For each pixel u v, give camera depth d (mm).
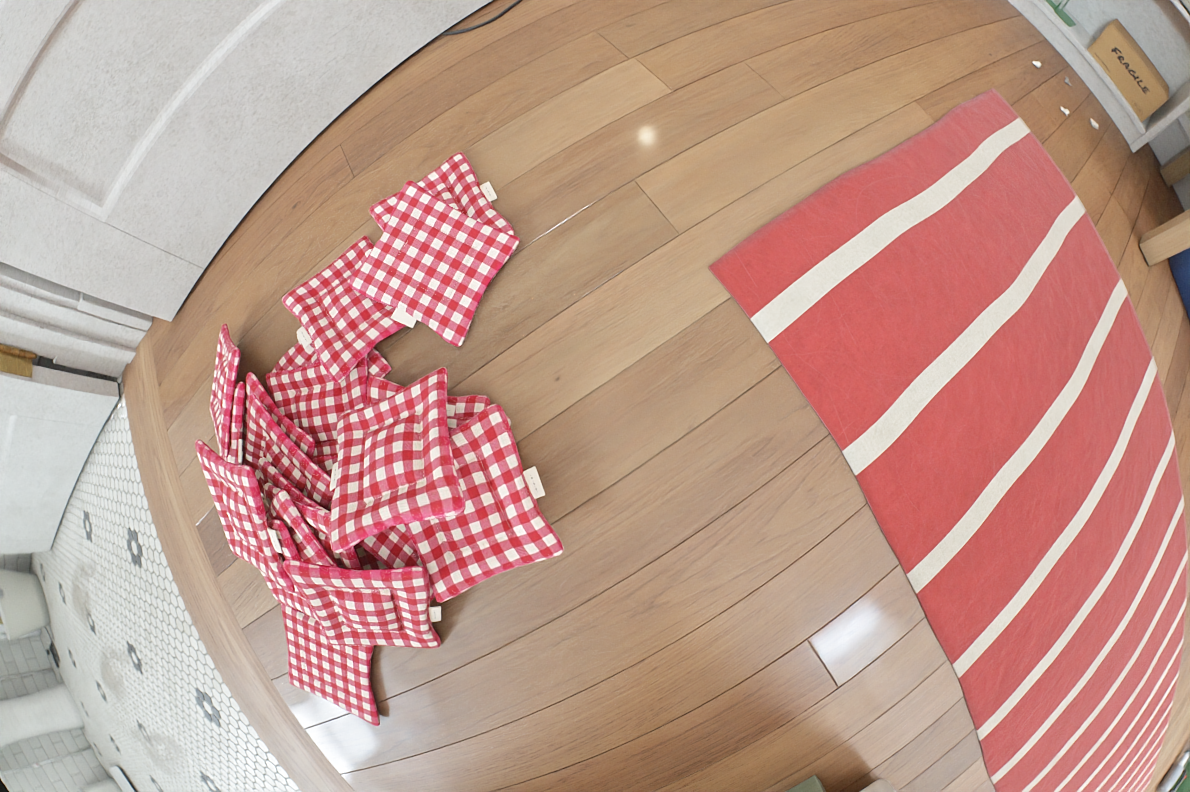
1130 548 315
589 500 412
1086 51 369
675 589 393
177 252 428
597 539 405
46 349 306
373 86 518
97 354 416
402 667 398
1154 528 308
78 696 417
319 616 328
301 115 455
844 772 337
